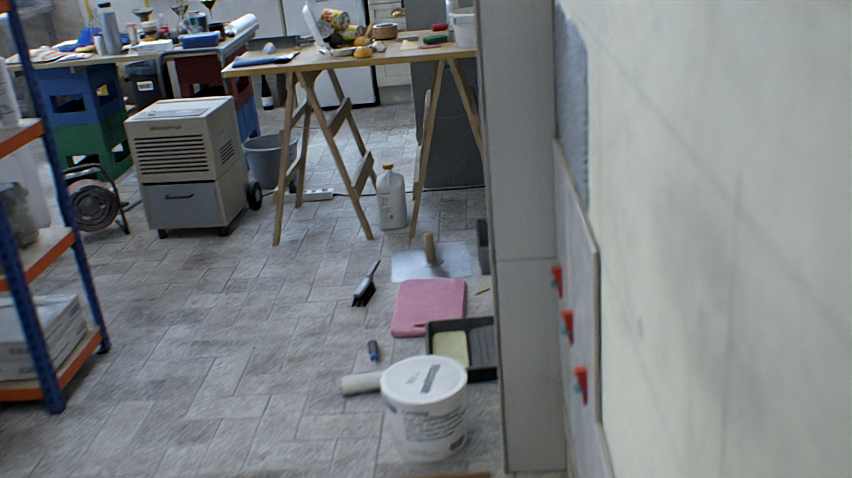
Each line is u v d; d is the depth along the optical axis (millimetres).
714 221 587
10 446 2434
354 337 2842
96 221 4004
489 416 2351
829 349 400
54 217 4298
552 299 1912
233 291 3272
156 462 2298
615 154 1008
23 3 6203
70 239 2699
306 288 3235
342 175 3508
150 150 3668
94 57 4360
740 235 529
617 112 973
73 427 2495
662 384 812
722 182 561
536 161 1782
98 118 4644
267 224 3918
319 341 2839
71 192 3795
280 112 5975
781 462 479
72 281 3510
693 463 702
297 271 3391
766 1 454
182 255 3663
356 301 3069
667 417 798
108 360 2853
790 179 436
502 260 1884
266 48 3569
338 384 2521
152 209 3781
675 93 679
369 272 3154
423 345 2750
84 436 2446
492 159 1785
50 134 2612
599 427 1309
